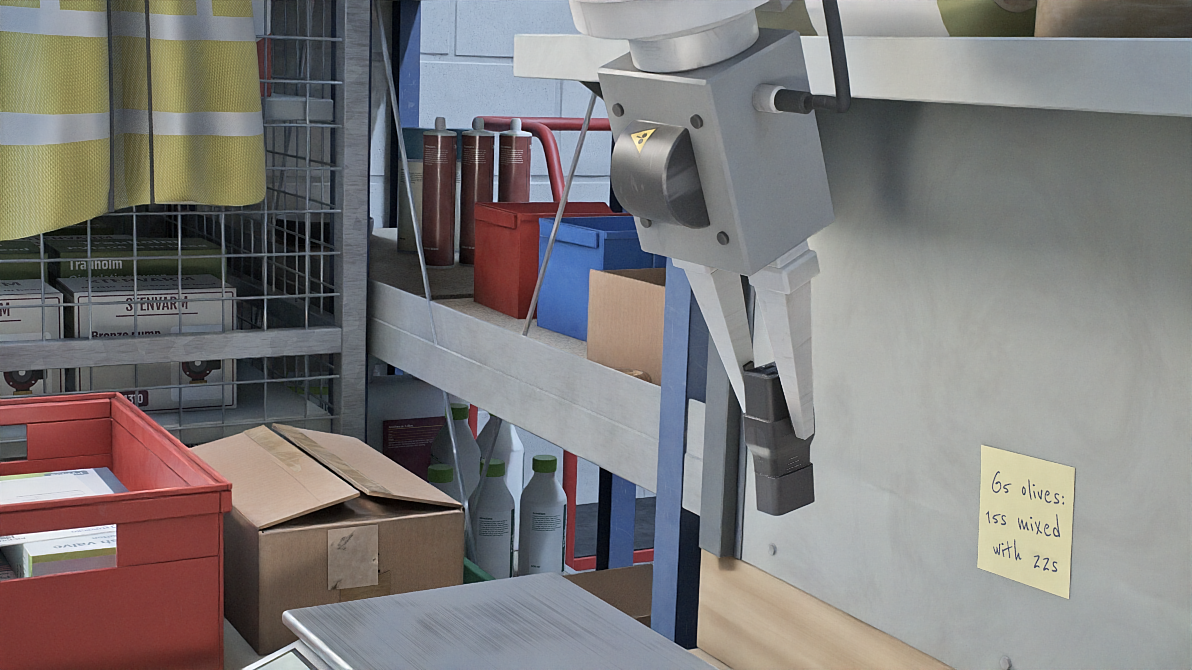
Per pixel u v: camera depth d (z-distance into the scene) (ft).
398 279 7.578
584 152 10.502
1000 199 3.143
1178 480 2.793
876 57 2.436
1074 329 2.989
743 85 2.161
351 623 3.326
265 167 6.151
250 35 5.816
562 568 8.000
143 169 5.743
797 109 2.126
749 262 2.238
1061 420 3.029
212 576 4.519
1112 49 2.028
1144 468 2.858
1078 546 3.007
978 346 3.218
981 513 3.232
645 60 2.197
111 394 5.582
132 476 5.358
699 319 4.365
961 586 3.299
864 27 2.673
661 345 5.260
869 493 3.549
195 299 6.106
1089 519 2.979
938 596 3.363
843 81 2.072
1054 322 3.032
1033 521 3.105
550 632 3.315
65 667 4.358
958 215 3.251
